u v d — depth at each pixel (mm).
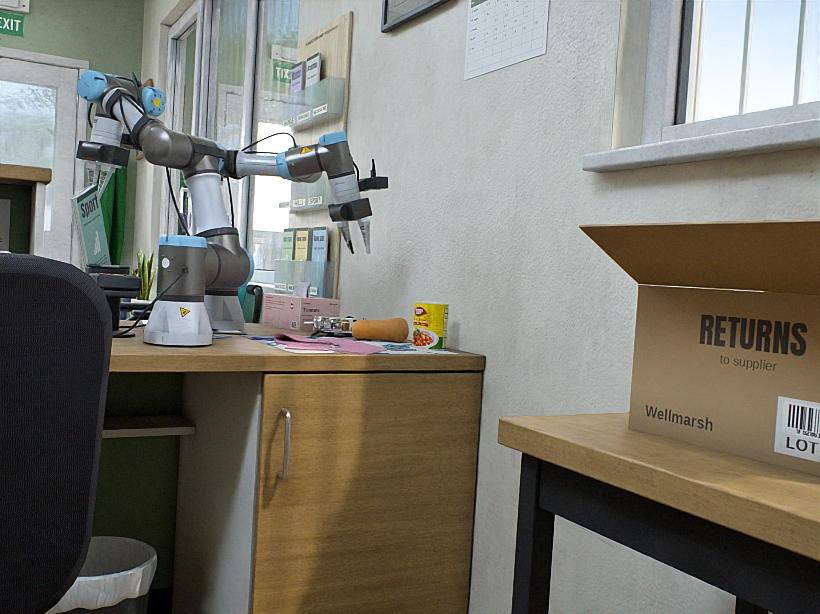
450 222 1879
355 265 2328
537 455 847
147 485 2015
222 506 1700
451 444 1705
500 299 1694
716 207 1214
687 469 702
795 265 685
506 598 1642
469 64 1826
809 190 1081
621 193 1391
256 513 1519
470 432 1726
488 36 1762
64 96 5147
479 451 1744
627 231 781
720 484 654
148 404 2003
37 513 731
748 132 1120
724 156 1186
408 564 1674
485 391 1732
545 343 1559
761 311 757
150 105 1765
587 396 1450
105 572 1771
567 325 1504
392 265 2126
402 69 2113
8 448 698
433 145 1959
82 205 1773
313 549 1569
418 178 2019
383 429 1626
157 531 2034
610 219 1413
